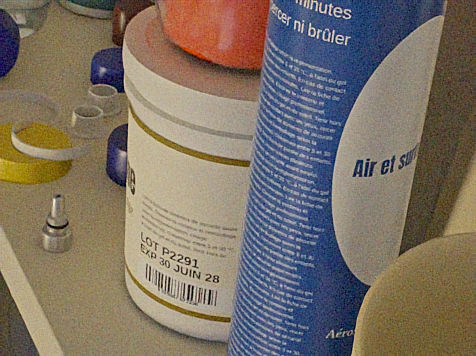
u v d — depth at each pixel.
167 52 0.575
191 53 0.566
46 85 0.815
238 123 0.546
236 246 0.582
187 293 0.600
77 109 0.770
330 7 0.437
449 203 0.612
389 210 0.481
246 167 0.561
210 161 0.562
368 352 0.430
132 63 0.568
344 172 0.465
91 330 0.612
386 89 0.451
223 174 0.564
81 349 0.600
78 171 0.732
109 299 0.634
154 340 0.611
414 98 0.461
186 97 0.548
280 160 0.472
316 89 0.452
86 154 0.724
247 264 0.504
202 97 0.545
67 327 0.612
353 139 0.459
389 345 0.446
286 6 0.449
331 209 0.472
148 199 0.591
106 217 0.695
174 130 0.560
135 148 0.591
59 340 0.604
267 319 0.503
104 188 0.720
